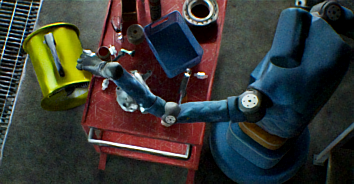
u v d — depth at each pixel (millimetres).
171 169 3445
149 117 2773
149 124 2763
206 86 2799
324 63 2206
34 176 3488
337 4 2315
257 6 3712
